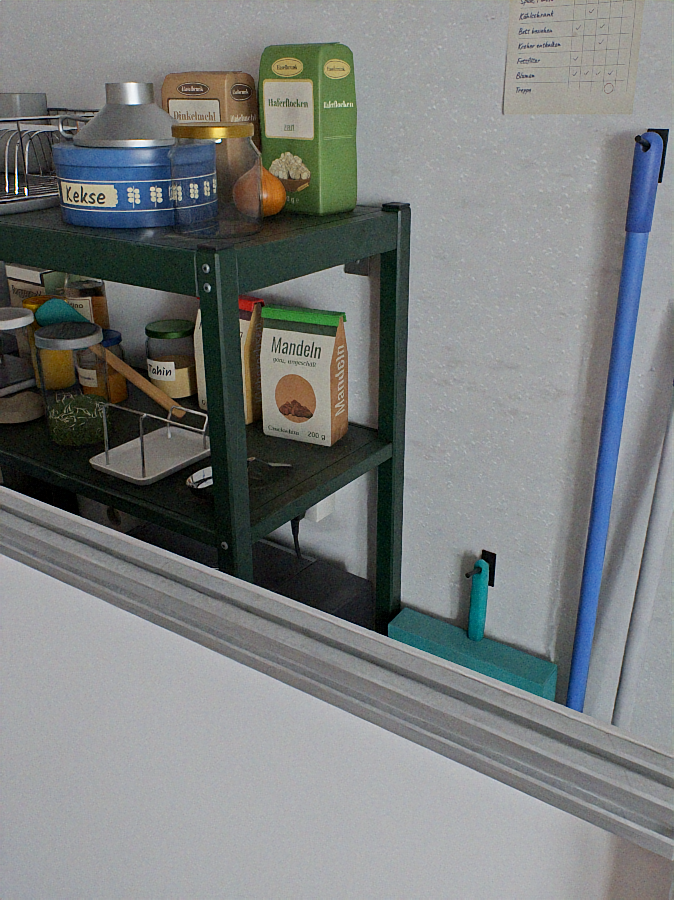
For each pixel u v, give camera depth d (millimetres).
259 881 620
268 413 1199
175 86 1131
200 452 1152
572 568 1136
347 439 1200
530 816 451
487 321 1089
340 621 487
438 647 1228
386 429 1190
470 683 437
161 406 1323
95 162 942
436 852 502
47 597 656
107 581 560
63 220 1014
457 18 985
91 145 964
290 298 1265
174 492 1052
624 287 935
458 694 435
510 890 477
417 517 1261
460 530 1223
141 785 670
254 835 604
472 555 1225
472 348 1115
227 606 501
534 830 452
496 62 975
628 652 1048
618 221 954
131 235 926
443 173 1058
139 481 1062
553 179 981
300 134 1024
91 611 627
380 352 1153
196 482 1041
